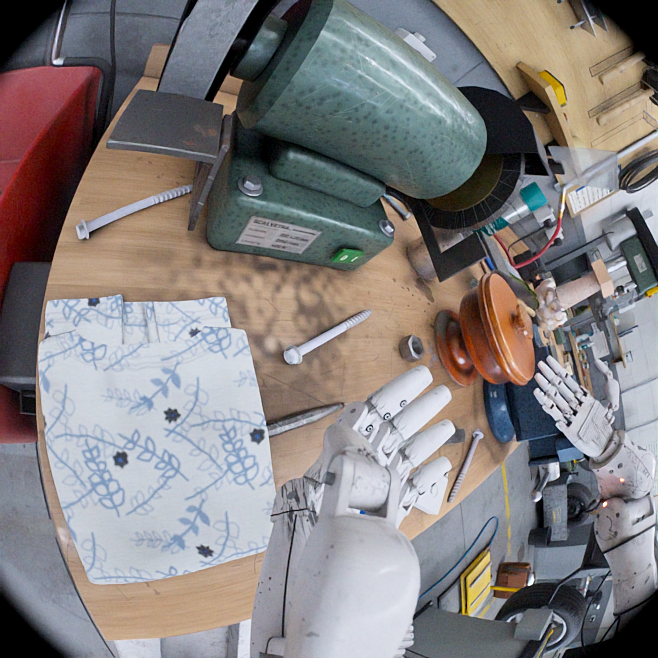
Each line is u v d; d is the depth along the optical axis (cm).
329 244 28.2
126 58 22.8
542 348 40.4
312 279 31.3
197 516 15.6
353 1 23.2
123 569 10.8
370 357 32.4
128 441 15.2
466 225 28.7
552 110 33.7
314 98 13.9
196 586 14.0
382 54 12.3
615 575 13.5
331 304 31.7
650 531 13.2
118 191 20.7
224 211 21.1
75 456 12.3
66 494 10.6
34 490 49.0
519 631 58.7
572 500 215.7
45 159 16.7
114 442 14.6
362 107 15.1
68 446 12.1
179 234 23.6
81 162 29.8
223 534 15.8
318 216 24.2
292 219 23.3
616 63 17.7
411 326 39.2
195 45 7.0
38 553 38.0
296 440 23.9
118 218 19.7
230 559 15.4
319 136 17.7
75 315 15.7
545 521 229.1
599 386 236.3
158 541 13.5
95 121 31.4
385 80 13.7
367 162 21.2
